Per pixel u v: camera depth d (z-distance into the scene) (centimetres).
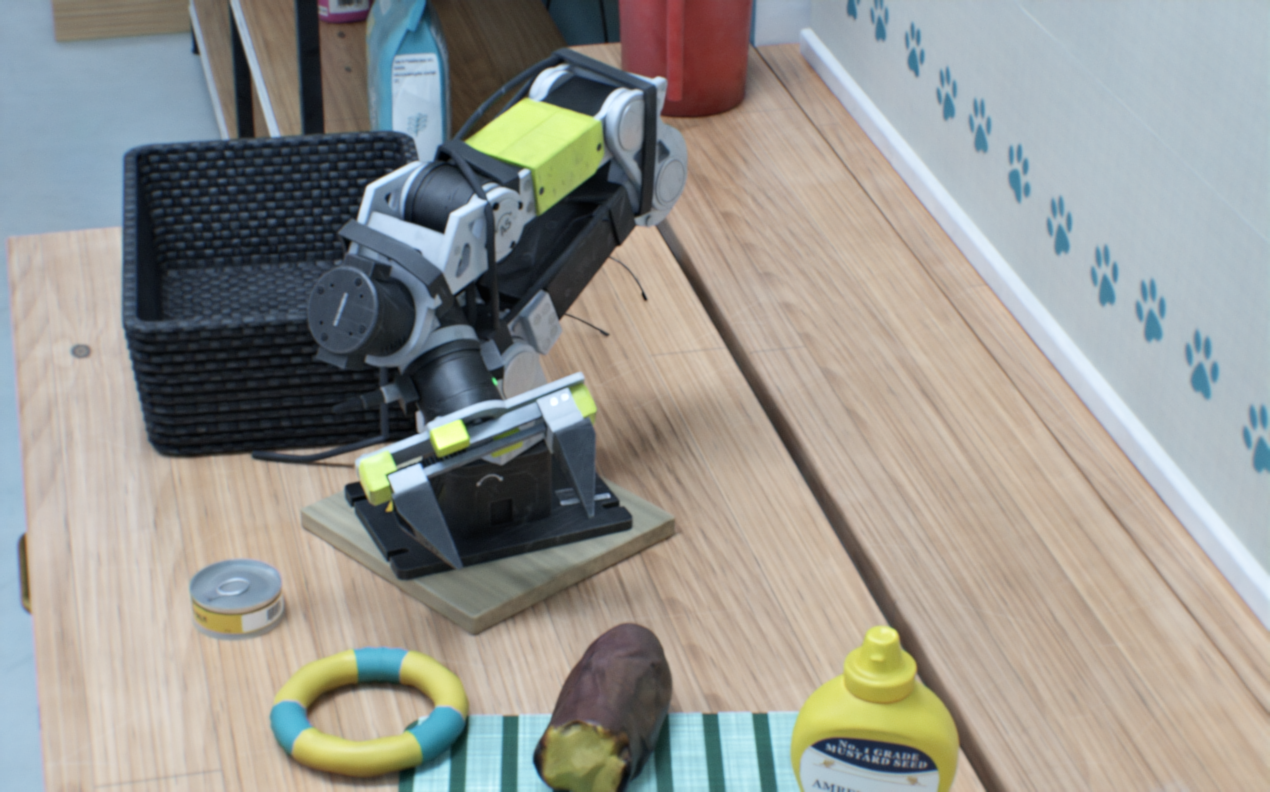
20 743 295.0
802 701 170.8
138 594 181.3
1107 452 200.8
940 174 238.0
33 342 214.3
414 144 221.1
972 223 230.8
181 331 191.6
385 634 177.2
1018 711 170.7
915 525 191.1
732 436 201.7
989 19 221.6
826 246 232.8
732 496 193.7
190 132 450.0
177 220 222.8
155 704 169.8
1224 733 168.8
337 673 170.2
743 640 177.0
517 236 174.0
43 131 449.8
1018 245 220.6
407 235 170.5
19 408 204.7
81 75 472.6
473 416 170.4
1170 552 188.2
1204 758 166.4
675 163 187.5
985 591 183.4
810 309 221.8
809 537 188.7
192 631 177.3
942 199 235.5
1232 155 179.4
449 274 169.0
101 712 169.0
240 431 197.8
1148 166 192.8
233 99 429.5
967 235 229.6
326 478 195.5
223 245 224.3
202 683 172.0
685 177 189.5
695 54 254.9
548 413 171.3
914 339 217.1
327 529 186.6
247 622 176.0
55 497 192.6
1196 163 185.1
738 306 222.2
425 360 171.4
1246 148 177.2
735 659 175.0
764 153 251.1
